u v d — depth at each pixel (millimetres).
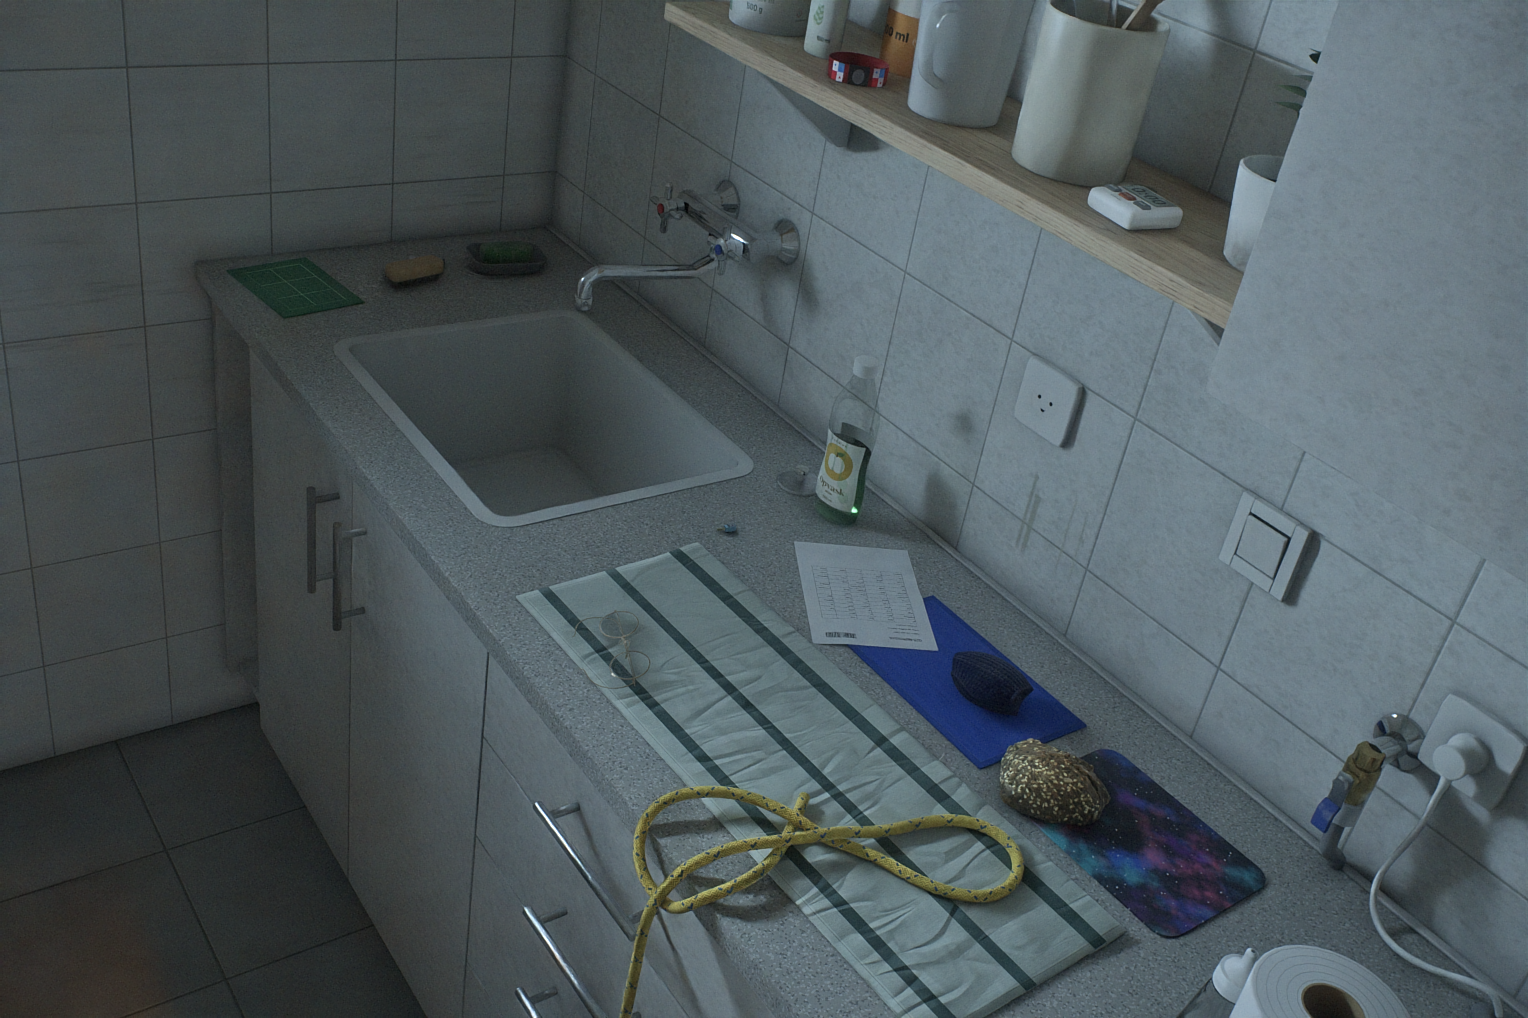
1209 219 1401
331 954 2314
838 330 2007
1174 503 1592
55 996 2173
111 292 2219
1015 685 1592
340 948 2326
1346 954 1393
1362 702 1449
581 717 1509
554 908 1663
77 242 2153
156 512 2451
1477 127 898
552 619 1637
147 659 2587
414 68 2316
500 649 1594
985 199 1734
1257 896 1441
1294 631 1498
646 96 2282
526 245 2420
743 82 2073
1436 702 1384
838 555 1844
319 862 2468
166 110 2130
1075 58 1368
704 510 1886
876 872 1384
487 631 1614
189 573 2548
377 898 2206
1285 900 1443
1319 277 1005
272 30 2160
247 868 2434
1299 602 1486
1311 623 1480
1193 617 1601
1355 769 1387
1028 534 1782
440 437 2278
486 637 1619
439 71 2343
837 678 1619
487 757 1739
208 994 2217
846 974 1278
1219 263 1299
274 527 2268
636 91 2303
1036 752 1516
